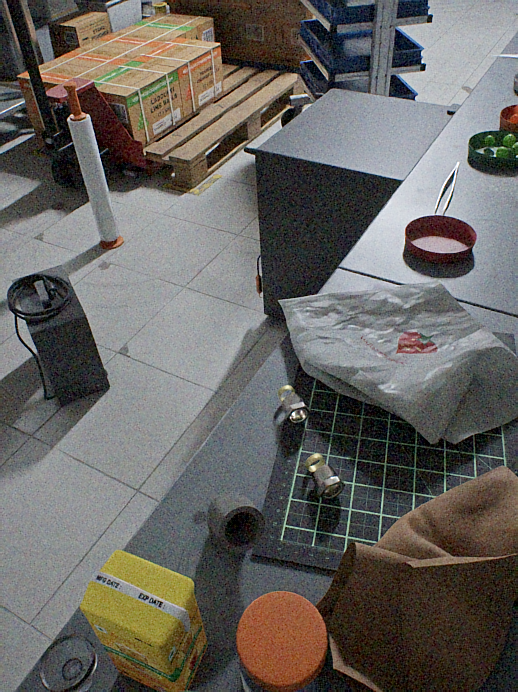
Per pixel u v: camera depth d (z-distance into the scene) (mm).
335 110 1774
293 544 461
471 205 821
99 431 1714
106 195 2279
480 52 3927
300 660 334
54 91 2511
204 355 1926
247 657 337
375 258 740
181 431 1698
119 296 2181
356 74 2408
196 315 2077
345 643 393
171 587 337
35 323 1622
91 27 3554
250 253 2342
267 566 452
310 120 1730
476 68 3717
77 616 432
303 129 1686
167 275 2262
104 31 3655
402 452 519
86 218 2609
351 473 506
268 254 1830
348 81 2856
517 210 805
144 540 473
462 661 381
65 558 1429
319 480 483
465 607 383
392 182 1452
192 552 464
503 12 4570
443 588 384
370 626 403
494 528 441
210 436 547
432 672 374
